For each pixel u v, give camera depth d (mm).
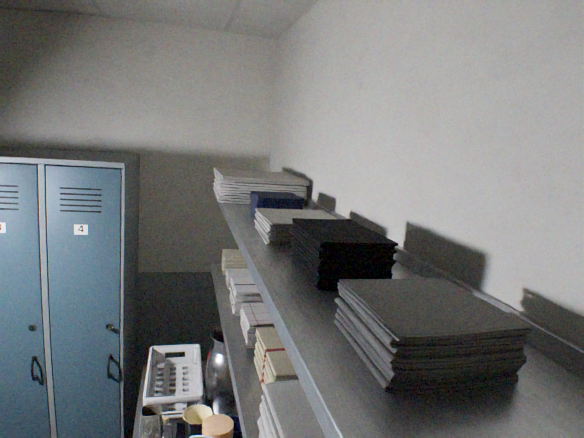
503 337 457
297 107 1841
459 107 761
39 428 1781
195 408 1520
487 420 400
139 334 2423
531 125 599
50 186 1611
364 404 414
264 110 2341
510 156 638
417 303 511
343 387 440
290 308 628
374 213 1077
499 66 663
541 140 580
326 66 1481
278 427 687
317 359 491
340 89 1341
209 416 1411
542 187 578
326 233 760
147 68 2161
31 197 1602
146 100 2190
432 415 404
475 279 707
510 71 640
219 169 1739
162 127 2234
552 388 461
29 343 1704
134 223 2072
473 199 717
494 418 403
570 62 531
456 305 517
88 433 1838
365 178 1136
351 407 408
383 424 386
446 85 801
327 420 401
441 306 509
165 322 2446
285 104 2060
